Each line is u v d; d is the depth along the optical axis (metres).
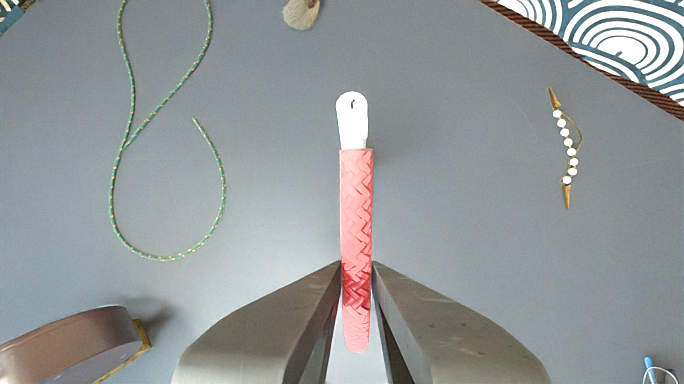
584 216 0.425
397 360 0.109
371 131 0.466
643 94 0.593
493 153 0.449
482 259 0.423
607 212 0.425
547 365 0.395
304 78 0.488
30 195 0.479
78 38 0.526
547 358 0.396
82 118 0.498
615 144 0.441
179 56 0.509
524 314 0.407
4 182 0.485
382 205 0.444
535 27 0.619
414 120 0.465
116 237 0.458
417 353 0.075
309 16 0.493
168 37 0.517
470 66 0.476
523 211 0.431
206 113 0.487
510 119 0.457
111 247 0.456
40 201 0.476
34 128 0.500
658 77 0.435
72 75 0.514
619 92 0.455
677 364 0.386
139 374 0.421
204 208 0.459
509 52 0.476
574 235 0.422
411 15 0.498
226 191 0.462
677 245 0.412
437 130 0.460
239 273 0.438
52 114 0.502
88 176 0.479
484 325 0.082
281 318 0.088
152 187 0.469
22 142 0.496
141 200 0.467
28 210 0.474
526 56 0.473
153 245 0.453
